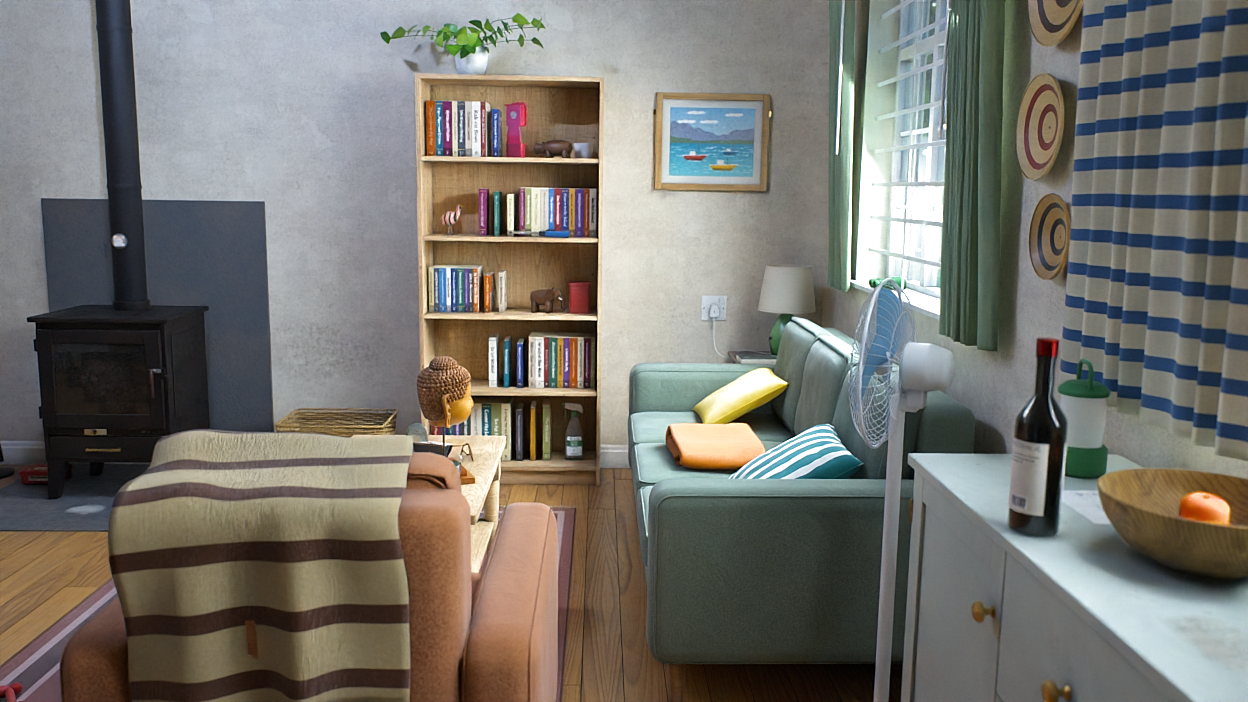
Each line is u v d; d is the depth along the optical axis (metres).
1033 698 1.454
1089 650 1.290
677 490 2.504
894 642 2.548
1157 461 1.912
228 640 1.612
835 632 2.543
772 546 2.501
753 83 4.619
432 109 4.374
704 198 4.693
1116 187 1.886
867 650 2.552
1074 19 2.174
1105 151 1.940
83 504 4.177
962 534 1.743
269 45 4.524
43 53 4.498
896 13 4.009
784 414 3.806
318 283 4.695
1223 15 1.585
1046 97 2.349
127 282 4.318
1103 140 1.940
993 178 2.543
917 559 1.985
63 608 3.173
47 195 4.594
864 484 2.560
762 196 4.700
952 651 1.808
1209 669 1.112
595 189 4.450
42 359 4.109
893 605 2.289
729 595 2.520
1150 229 1.806
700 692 2.705
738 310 4.780
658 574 2.518
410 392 4.789
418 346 4.757
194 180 4.605
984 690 1.637
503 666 1.648
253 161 4.600
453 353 4.737
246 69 4.537
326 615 1.608
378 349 4.753
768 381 3.818
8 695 2.573
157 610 1.595
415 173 4.632
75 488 4.391
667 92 4.596
